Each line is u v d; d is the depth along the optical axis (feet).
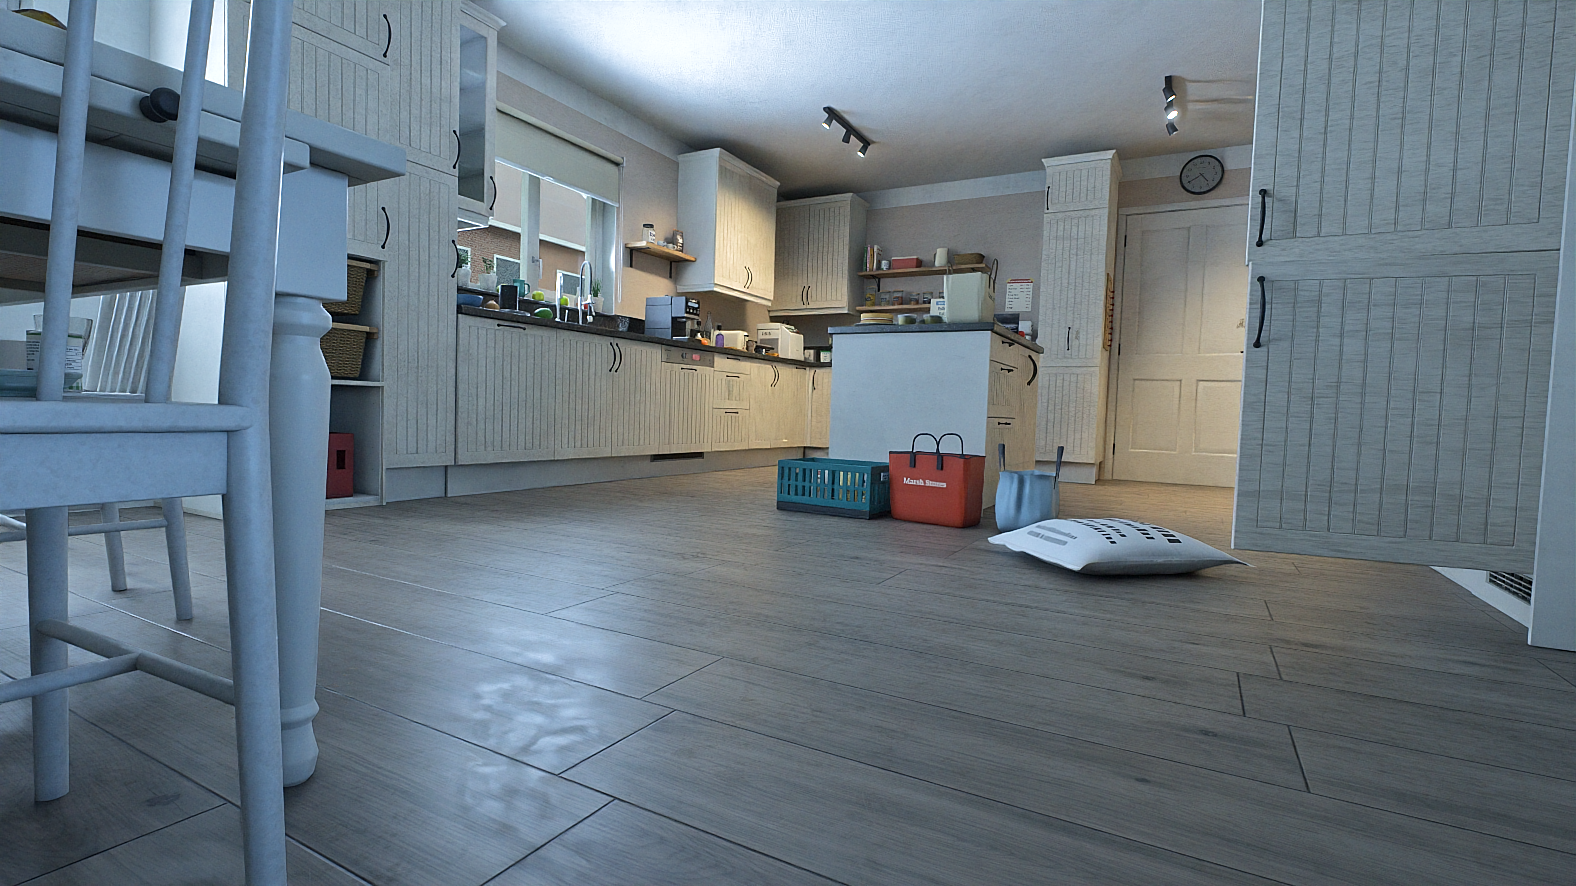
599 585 6.217
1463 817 2.934
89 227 2.235
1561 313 5.240
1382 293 5.656
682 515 10.414
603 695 3.867
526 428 12.552
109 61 2.067
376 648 4.470
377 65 9.990
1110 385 19.413
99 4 8.960
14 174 2.086
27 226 2.772
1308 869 2.552
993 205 20.811
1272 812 2.922
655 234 18.240
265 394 2.069
